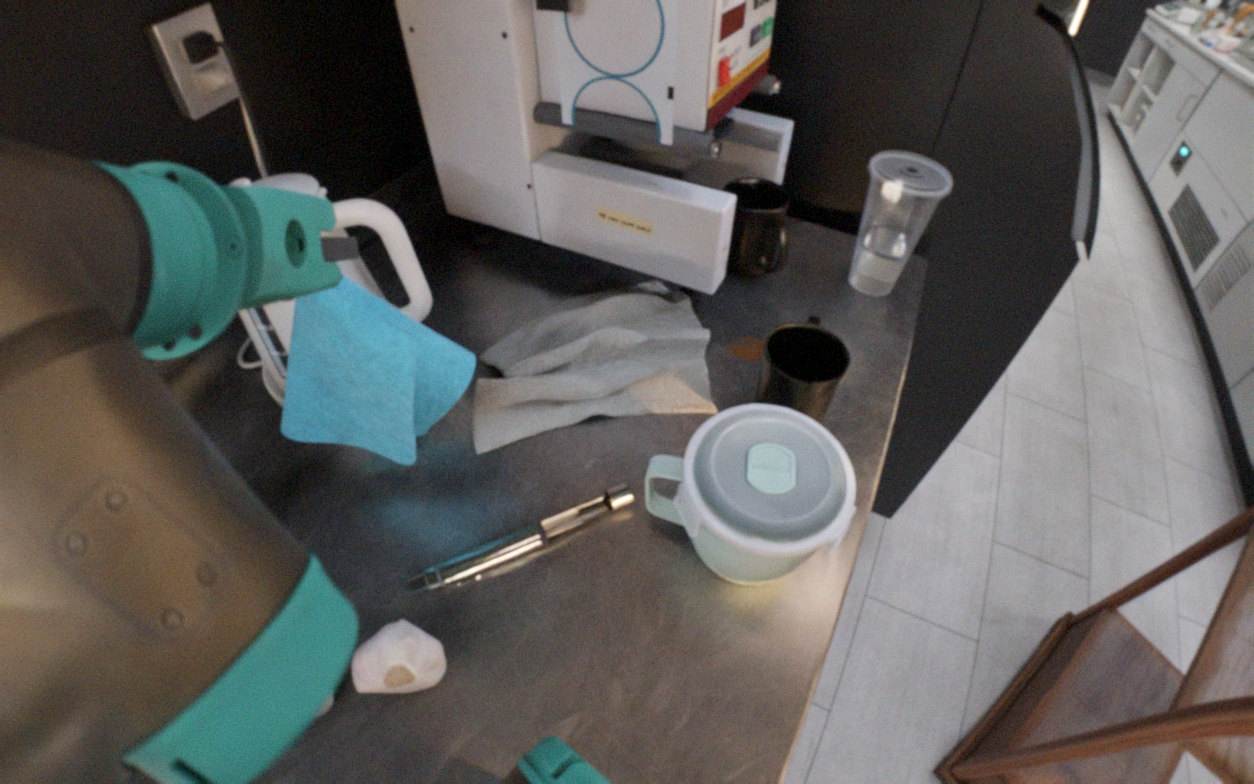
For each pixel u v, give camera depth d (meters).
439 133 0.637
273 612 0.099
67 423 0.077
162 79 0.489
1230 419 1.542
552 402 0.574
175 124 0.527
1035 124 0.570
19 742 0.066
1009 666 1.137
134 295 0.124
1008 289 0.735
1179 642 1.116
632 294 0.633
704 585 0.446
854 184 0.751
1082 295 2.027
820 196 0.791
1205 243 1.883
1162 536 1.315
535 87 0.560
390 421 0.424
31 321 0.075
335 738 0.365
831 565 0.454
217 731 0.084
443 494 0.506
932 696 1.111
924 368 0.910
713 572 0.453
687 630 0.422
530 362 0.563
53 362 0.077
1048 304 0.715
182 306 0.154
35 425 0.072
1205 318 1.785
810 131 0.729
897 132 0.669
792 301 0.677
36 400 0.073
